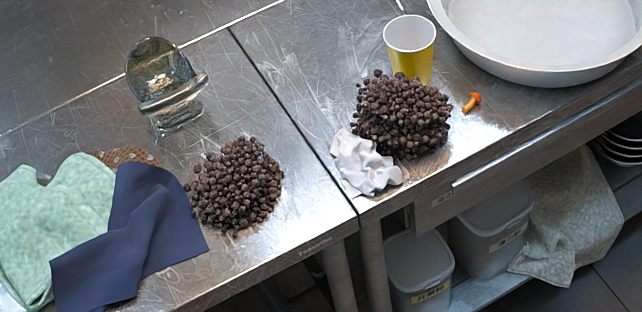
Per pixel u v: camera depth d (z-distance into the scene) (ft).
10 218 3.836
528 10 4.473
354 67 4.386
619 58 3.871
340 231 3.862
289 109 4.268
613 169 6.140
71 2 5.029
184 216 3.931
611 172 6.126
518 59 4.266
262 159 3.853
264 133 4.194
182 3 4.871
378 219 3.950
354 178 3.901
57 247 3.818
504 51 4.311
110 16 4.892
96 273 3.769
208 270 3.755
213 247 3.826
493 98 4.148
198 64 4.545
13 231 3.793
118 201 3.918
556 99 4.095
